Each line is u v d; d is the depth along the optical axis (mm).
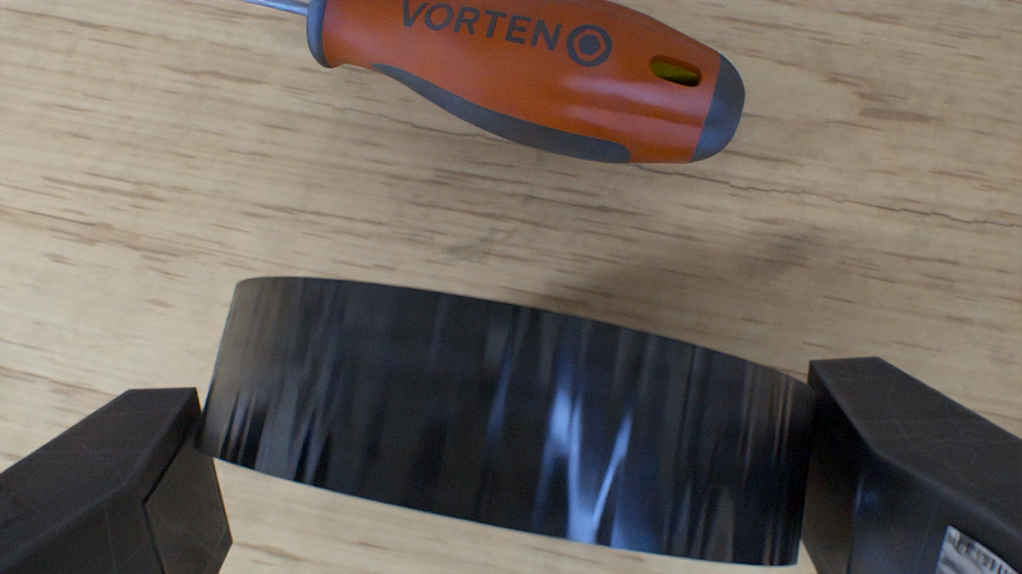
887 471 82
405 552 139
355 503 140
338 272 149
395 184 152
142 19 160
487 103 134
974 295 145
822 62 155
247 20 159
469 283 148
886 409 90
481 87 133
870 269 147
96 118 156
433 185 152
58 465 88
